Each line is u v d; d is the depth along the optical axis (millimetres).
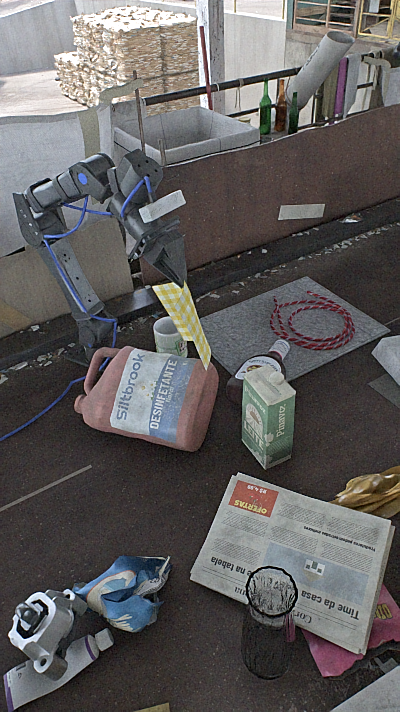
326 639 782
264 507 916
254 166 1578
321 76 2954
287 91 3179
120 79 12397
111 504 1007
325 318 1437
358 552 825
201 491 1021
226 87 2917
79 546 941
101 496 1023
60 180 990
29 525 980
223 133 2628
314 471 1045
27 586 888
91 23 12587
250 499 932
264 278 1621
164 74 12947
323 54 2827
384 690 697
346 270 1636
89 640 784
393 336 1299
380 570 802
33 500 1023
